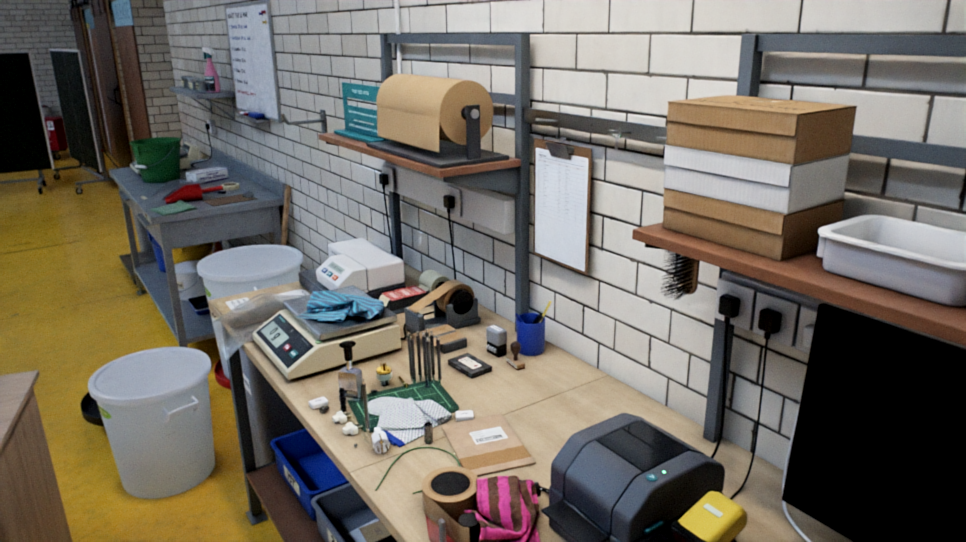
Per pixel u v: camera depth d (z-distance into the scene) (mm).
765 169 1054
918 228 1033
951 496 974
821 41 1173
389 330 1947
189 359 2913
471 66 2127
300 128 3484
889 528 1053
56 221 6946
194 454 2817
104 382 2727
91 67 10557
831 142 1068
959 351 945
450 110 1822
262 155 4111
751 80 1290
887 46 1087
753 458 1377
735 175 1099
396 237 2695
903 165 1139
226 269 3320
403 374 1862
